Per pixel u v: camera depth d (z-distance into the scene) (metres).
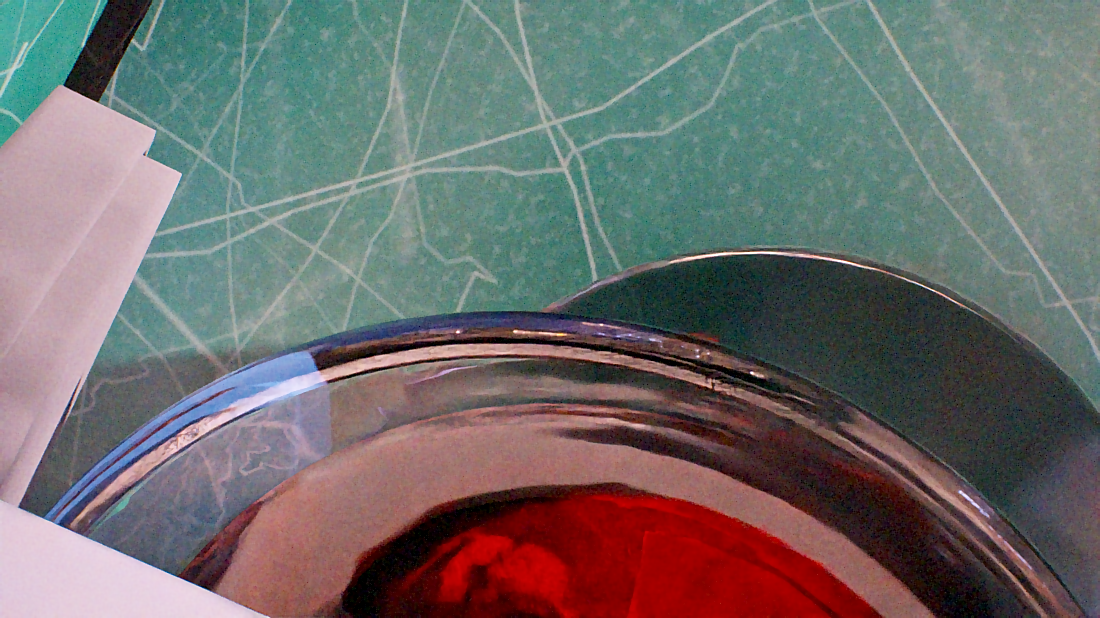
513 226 0.200
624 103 0.197
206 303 0.206
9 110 0.202
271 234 0.205
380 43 0.201
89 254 0.100
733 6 0.195
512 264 0.200
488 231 0.200
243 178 0.205
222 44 0.204
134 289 0.208
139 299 0.208
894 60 0.192
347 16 0.202
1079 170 0.189
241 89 0.204
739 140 0.195
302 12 0.203
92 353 0.112
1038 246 0.190
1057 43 0.189
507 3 0.199
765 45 0.194
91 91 0.215
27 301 0.089
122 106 0.207
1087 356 0.190
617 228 0.198
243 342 0.206
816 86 0.194
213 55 0.205
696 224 0.196
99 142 0.109
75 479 0.210
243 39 0.204
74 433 0.210
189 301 0.207
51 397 0.089
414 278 0.202
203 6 0.205
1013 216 0.191
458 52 0.200
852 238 0.194
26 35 0.197
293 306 0.205
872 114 0.193
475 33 0.199
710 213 0.196
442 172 0.201
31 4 0.194
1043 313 0.191
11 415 0.083
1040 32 0.189
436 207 0.201
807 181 0.194
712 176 0.196
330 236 0.203
